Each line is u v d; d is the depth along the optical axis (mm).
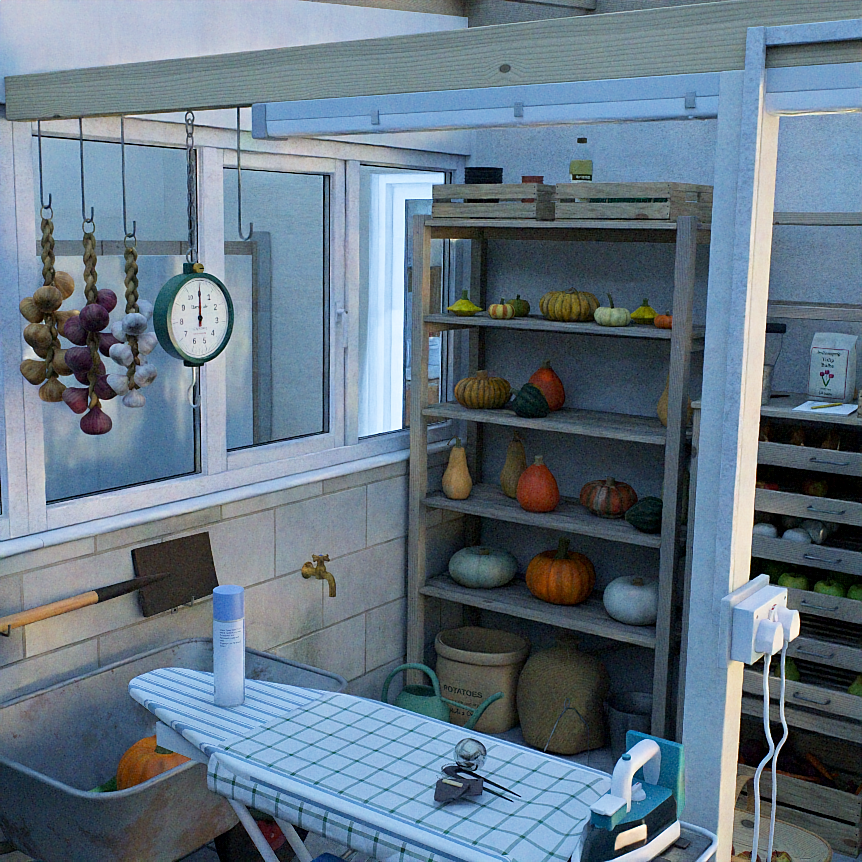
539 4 3654
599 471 4129
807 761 3652
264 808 1874
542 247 4149
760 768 1804
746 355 1739
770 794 3459
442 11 4077
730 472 1764
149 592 3183
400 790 1836
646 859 1659
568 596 3929
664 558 3560
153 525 3206
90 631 3070
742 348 1729
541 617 3855
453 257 4311
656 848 1678
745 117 1683
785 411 3248
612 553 4139
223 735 2023
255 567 3556
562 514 3918
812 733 3792
